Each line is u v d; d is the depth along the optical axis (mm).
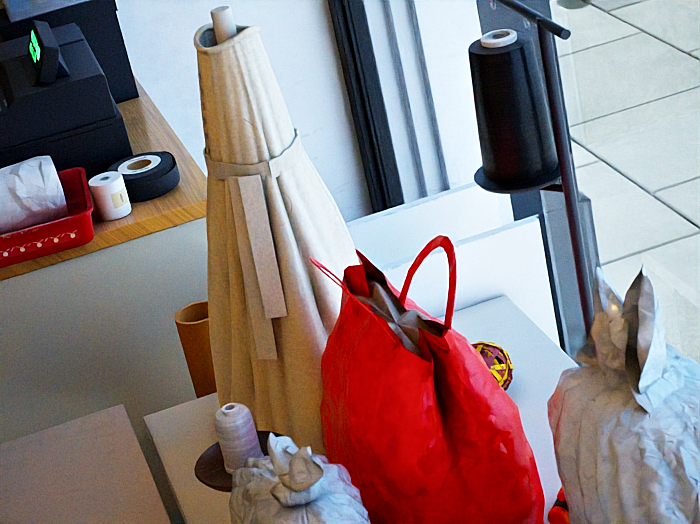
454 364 1639
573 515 1521
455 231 2478
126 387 2437
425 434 1636
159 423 2211
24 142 2442
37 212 2346
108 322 2390
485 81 1797
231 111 1871
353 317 1779
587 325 1915
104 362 2411
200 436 2158
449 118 3353
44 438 2176
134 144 2636
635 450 1448
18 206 2333
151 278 2385
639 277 1473
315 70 3225
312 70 3223
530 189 1827
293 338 1928
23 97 2416
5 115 2418
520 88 1793
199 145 3209
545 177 1854
